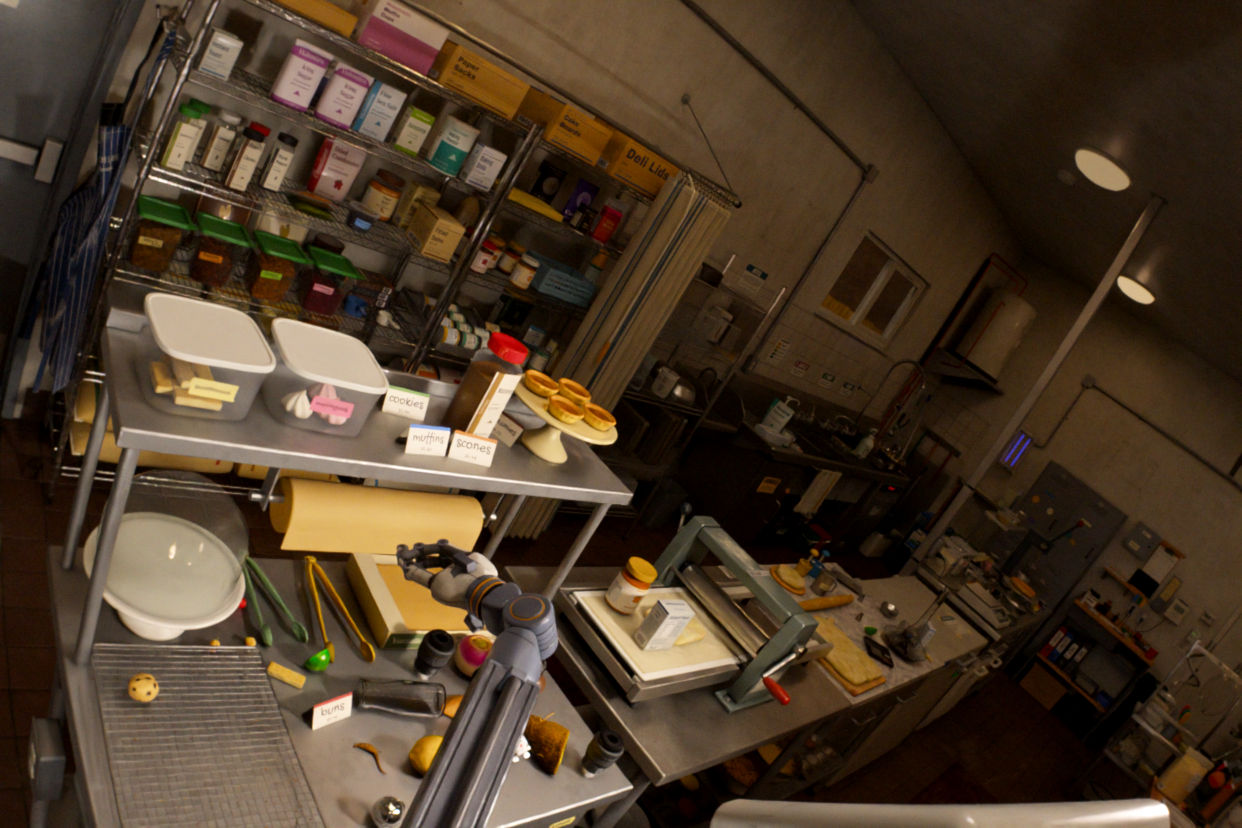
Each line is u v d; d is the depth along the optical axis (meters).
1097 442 6.617
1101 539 6.085
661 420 4.329
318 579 1.494
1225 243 3.500
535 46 3.003
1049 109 3.581
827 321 5.640
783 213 4.619
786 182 4.470
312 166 2.719
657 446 4.333
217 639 1.171
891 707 3.144
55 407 2.515
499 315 3.452
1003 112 4.077
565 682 3.116
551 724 1.419
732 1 3.454
